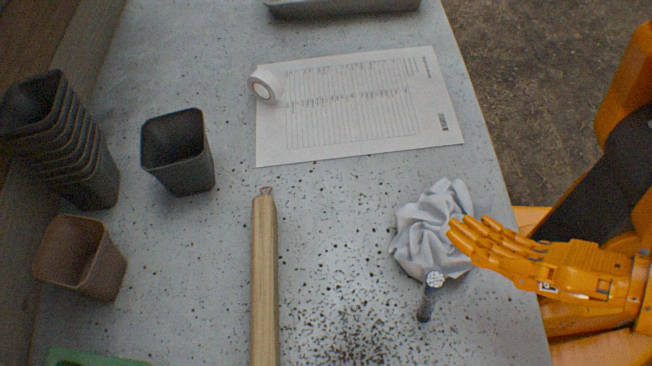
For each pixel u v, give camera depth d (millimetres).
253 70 773
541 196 1567
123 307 552
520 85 1865
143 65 808
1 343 464
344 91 728
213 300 553
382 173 639
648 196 493
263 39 817
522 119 1761
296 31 822
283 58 784
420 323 520
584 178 658
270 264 534
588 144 1675
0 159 514
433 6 840
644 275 331
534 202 1556
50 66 647
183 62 801
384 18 827
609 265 358
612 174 592
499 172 626
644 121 522
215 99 742
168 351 518
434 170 636
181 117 619
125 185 659
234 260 582
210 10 884
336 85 736
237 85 756
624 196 557
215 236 603
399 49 774
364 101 713
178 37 844
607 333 925
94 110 755
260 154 671
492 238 434
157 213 628
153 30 866
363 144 667
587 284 314
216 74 775
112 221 626
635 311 336
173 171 574
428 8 837
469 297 532
